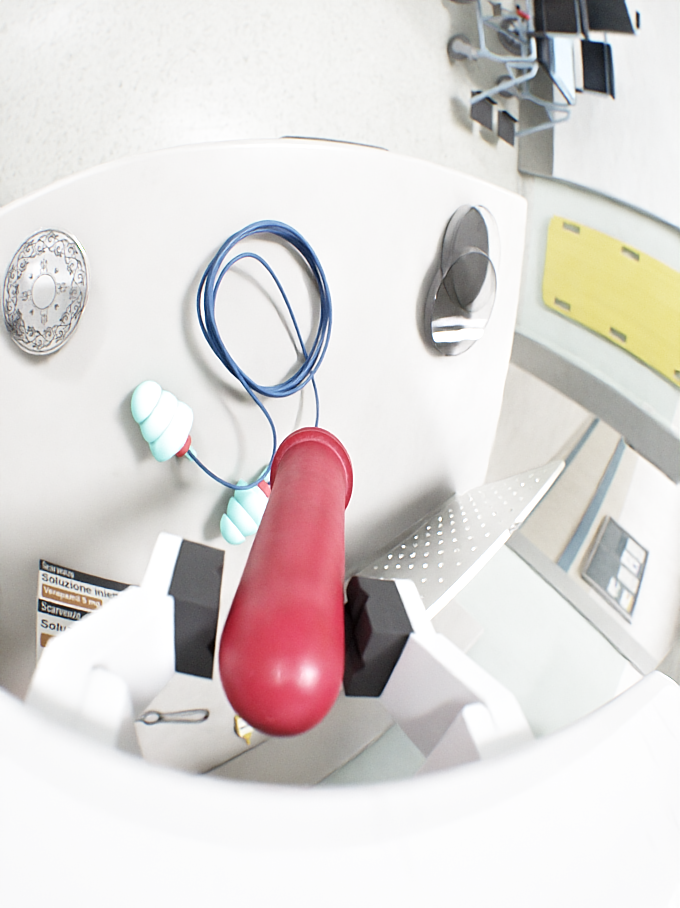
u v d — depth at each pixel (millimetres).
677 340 1084
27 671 170
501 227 304
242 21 622
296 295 211
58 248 107
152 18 471
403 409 317
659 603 2360
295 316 217
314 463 121
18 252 93
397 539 397
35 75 344
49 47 323
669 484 3807
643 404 1351
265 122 849
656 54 454
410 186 223
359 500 330
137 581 216
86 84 471
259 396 225
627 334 1374
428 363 314
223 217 164
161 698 275
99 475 174
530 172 1531
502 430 2702
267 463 249
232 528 219
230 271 180
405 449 343
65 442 154
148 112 635
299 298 213
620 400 1409
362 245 223
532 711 453
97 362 152
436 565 261
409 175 219
